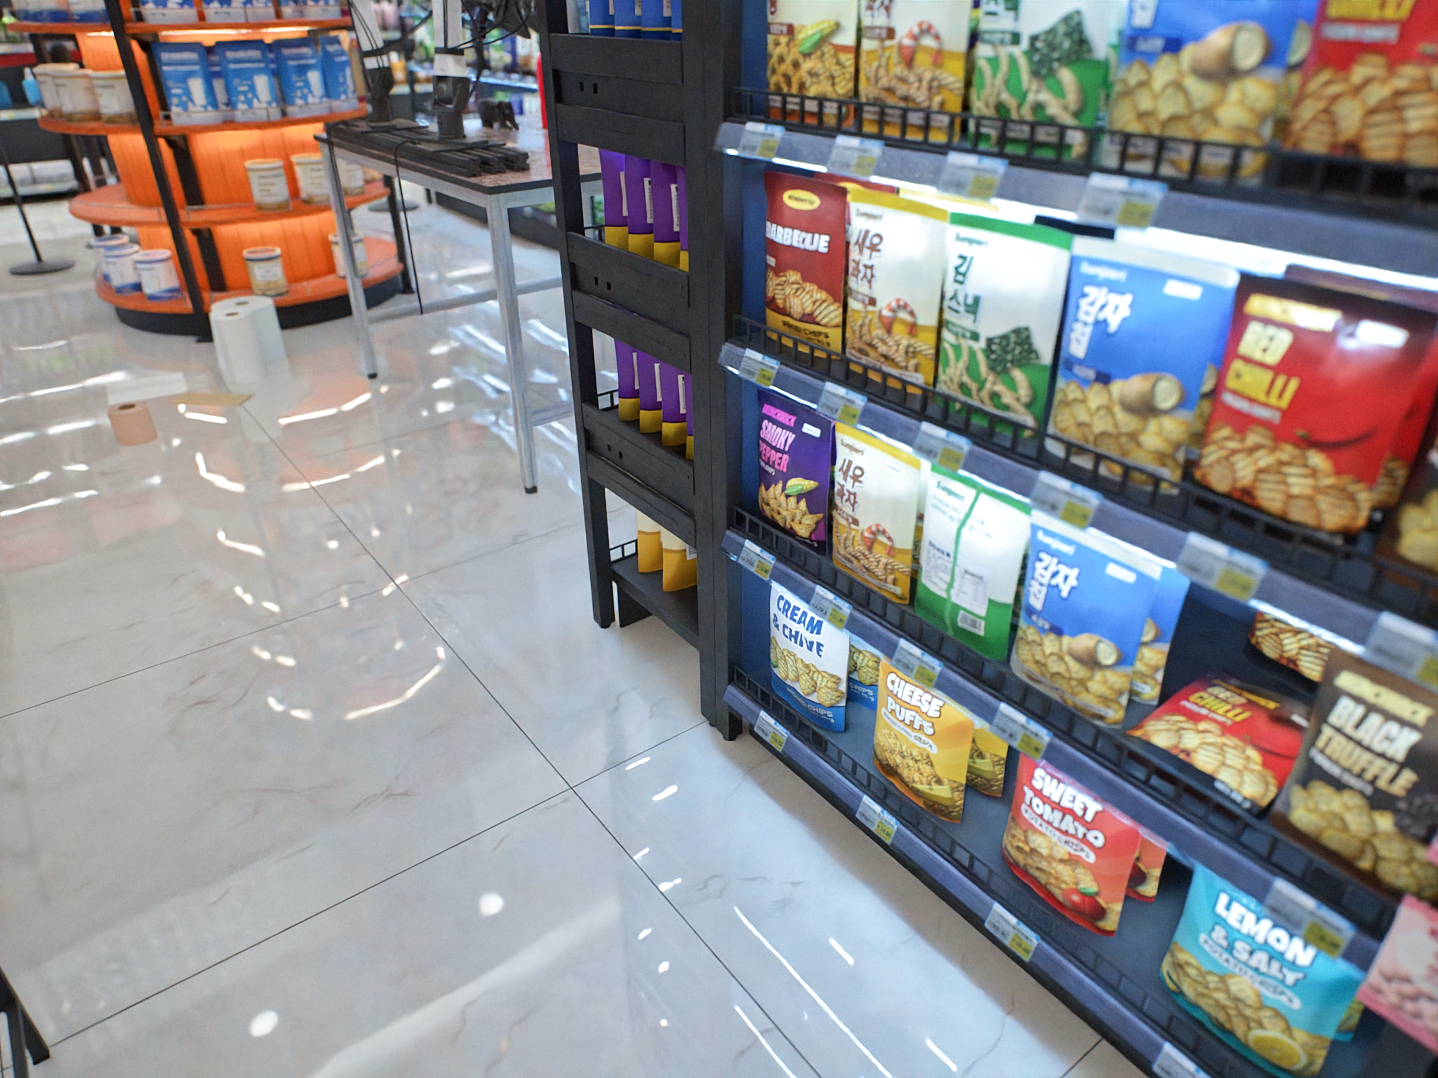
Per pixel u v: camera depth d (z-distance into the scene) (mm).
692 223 1313
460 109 2363
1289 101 797
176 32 3322
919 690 1299
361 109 3741
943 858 1303
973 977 1301
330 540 2342
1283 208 717
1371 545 835
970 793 1403
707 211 1279
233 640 1986
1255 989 1002
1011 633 1232
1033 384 1004
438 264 4663
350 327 3809
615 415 1788
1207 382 913
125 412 2797
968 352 1040
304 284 3724
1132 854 1120
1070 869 1168
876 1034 1231
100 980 1307
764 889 1430
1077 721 1085
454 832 1531
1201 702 1082
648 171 1499
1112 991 1125
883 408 1123
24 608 2095
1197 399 875
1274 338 790
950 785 1320
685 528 1586
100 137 6385
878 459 1239
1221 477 857
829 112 1120
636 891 1428
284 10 3504
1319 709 868
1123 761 1013
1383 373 738
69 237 5232
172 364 3449
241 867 1473
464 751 1693
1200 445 943
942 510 1171
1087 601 1023
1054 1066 1193
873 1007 1264
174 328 3718
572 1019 1252
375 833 1530
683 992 1285
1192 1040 1074
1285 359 781
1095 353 912
